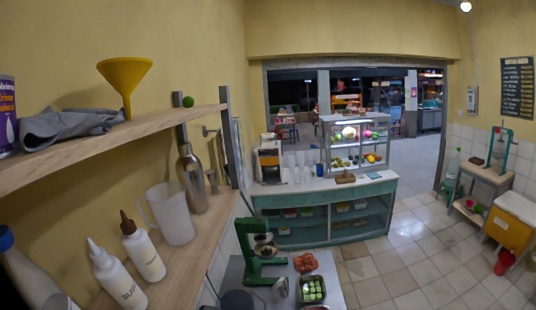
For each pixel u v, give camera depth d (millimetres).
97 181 239
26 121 58
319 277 704
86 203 193
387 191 1744
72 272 89
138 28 387
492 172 1355
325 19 1876
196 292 224
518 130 1167
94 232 188
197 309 415
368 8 1880
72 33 174
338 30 1899
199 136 796
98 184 239
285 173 2079
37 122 74
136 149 388
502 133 1409
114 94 318
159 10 474
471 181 1881
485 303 503
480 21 1529
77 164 194
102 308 91
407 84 5549
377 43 1937
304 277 708
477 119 1835
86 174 212
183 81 674
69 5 146
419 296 929
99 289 127
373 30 1916
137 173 377
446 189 2297
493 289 575
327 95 5301
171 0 535
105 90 288
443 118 2396
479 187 1713
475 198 1751
